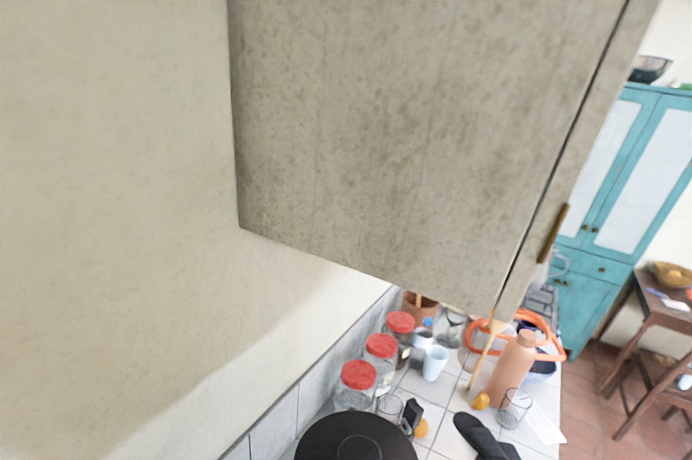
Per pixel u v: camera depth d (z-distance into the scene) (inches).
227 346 19.18
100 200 10.82
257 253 18.54
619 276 92.00
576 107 9.21
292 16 11.25
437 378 42.40
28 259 9.73
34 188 9.28
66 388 12.03
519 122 9.90
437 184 11.65
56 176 9.61
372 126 11.72
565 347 115.69
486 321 51.66
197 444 20.03
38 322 10.53
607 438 85.88
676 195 79.69
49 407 11.75
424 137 11.17
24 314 10.13
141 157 11.44
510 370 36.52
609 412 93.51
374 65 10.85
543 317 61.10
